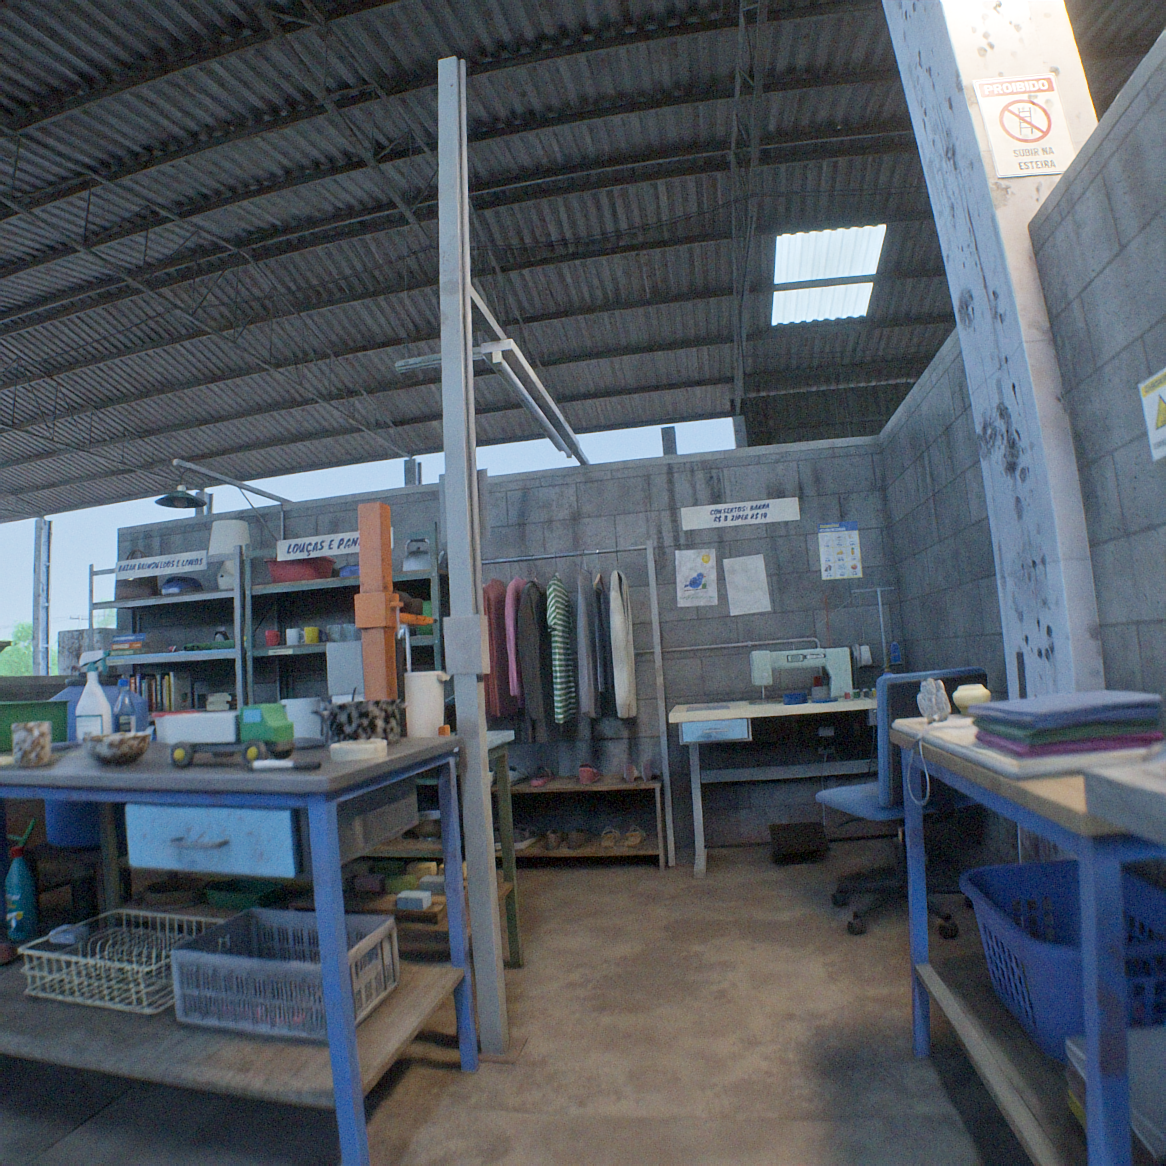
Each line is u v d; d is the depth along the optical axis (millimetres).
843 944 2256
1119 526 1504
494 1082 1596
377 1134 1391
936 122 2059
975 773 1077
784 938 2369
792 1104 1415
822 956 2182
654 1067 1625
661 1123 1395
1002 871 1469
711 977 2117
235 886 2233
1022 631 1932
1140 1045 904
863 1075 1489
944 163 2058
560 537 3983
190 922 1981
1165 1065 849
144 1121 1411
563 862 3601
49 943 1795
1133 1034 934
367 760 1341
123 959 1650
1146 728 937
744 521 3799
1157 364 1291
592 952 2396
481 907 1765
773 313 14571
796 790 3625
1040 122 1762
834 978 2013
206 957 1345
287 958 1617
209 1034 1321
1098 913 732
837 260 13055
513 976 2227
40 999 1447
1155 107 1166
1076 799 784
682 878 3184
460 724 1819
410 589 4121
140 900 2153
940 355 2598
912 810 1590
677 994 2020
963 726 1389
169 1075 1167
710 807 3698
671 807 3440
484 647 1846
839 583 3682
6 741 1702
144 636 4103
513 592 3500
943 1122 1281
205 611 4376
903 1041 1609
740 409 17614
